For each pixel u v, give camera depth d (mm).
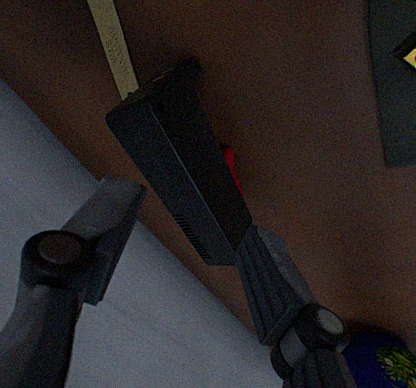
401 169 144
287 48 121
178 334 284
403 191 154
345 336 52
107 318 222
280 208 193
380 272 211
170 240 267
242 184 187
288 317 58
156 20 127
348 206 174
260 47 124
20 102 202
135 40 137
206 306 334
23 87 181
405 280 209
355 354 273
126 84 156
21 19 147
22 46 158
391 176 150
